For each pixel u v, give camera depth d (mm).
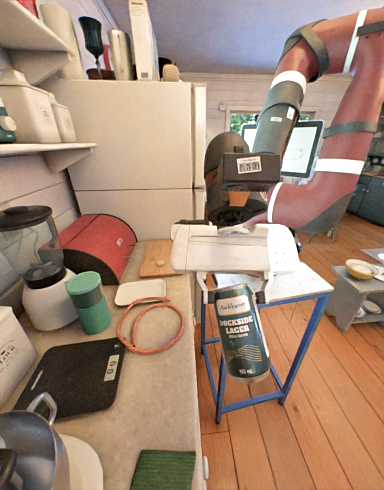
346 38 415
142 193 1022
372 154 3634
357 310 1445
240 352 243
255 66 2883
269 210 584
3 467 156
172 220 1110
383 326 1611
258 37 2076
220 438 1013
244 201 269
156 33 1997
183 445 367
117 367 477
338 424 1063
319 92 3417
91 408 404
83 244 736
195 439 374
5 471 154
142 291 735
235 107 3392
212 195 315
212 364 1348
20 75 568
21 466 295
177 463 341
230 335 252
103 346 526
